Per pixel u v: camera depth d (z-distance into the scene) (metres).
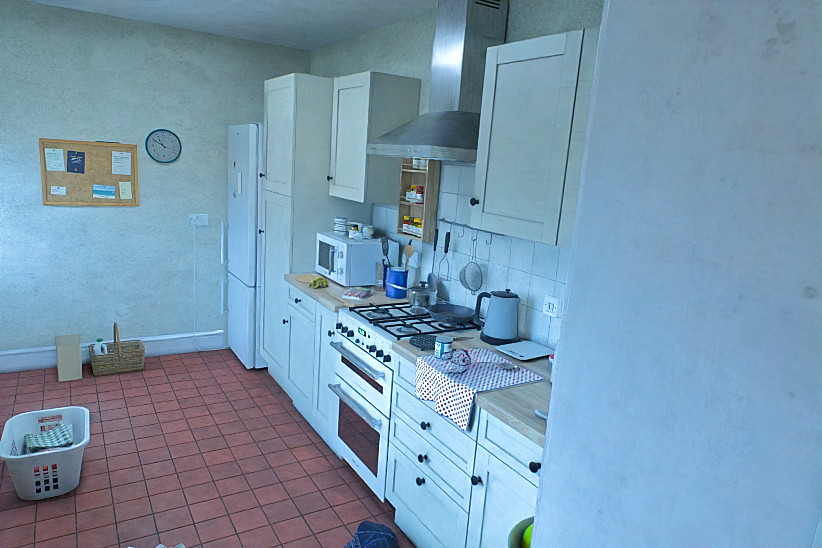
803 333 0.447
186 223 4.392
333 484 2.911
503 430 1.842
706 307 0.514
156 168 4.196
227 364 4.416
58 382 3.870
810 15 0.432
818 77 0.429
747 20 0.471
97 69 3.869
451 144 2.376
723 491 0.509
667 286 0.547
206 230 4.483
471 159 2.428
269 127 3.813
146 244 4.274
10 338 3.947
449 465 2.121
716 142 0.499
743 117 0.478
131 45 3.942
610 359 0.609
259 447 3.219
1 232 3.787
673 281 0.541
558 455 0.682
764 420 0.476
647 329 0.568
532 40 2.009
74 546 2.338
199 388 3.939
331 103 3.504
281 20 3.610
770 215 0.464
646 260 0.565
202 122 4.293
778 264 0.460
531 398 1.919
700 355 0.521
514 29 2.555
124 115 4.013
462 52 2.493
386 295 3.180
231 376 4.184
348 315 2.818
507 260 2.665
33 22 3.633
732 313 0.494
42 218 3.891
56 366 4.119
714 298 0.507
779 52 0.452
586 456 0.645
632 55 0.567
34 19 3.632
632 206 0.576
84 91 3.857
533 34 2.456
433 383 2.121
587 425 0.641
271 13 3.444
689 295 0.528
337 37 4.006
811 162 0.436
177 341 4.535
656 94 0.546
